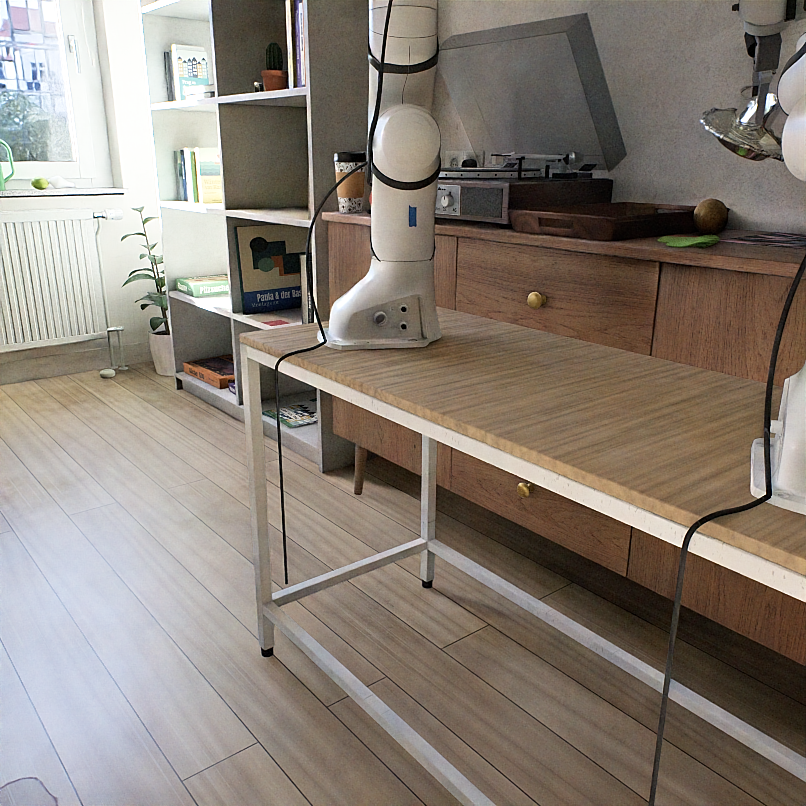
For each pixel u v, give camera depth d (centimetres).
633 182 184.2
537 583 188.8
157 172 312.1
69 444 277.7
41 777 130.6
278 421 127.3
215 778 130.2
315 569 194.9
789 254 124.2
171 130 311.4
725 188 166.9
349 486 243.2
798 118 77.1
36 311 340.2
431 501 179.2
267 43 266.3
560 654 162.3
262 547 152.9
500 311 166.2
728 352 126.9
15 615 175.7
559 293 152.4
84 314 353.2
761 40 122.2
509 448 88.9
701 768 132.7
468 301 173.5
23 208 336.5
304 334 140.1
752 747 122.0
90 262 349.3
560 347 131.2
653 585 148.3
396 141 117.2
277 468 256.9
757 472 77.9
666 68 172.2
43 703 147.9
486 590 185.7
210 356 346.8
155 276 359.9
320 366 119.7
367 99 228.5
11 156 330.5
